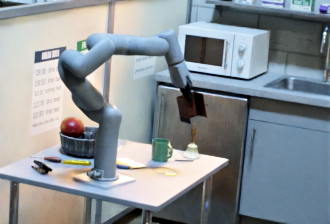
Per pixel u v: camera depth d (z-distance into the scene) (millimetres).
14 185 3975
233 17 5876
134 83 5360
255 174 5375
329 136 5163
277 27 5775
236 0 5692
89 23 4723
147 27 5405
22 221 4403
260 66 5638
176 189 3898
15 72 4136
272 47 5810
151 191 3845
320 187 5234
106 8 4874
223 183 5420
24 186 4370
